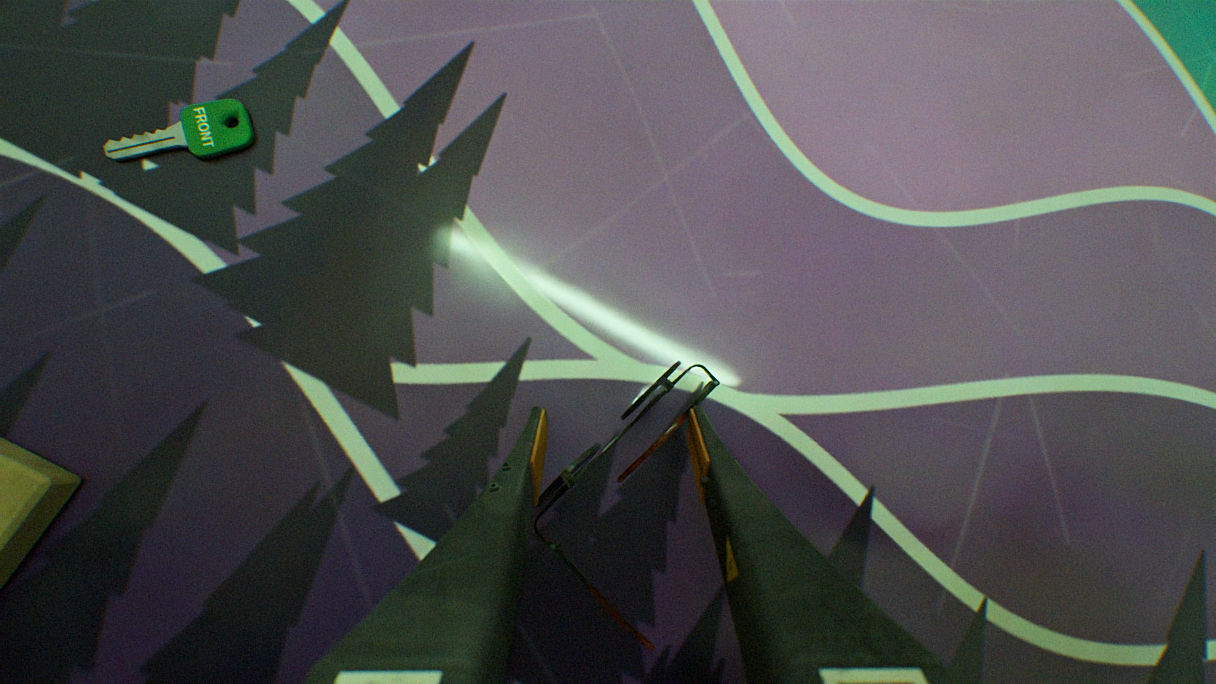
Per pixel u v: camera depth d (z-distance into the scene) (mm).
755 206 216
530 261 199
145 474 167
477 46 215
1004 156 239
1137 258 237
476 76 212
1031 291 225
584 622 175
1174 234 242
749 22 236
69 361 171
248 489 170
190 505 167
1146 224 241
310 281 186
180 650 159
